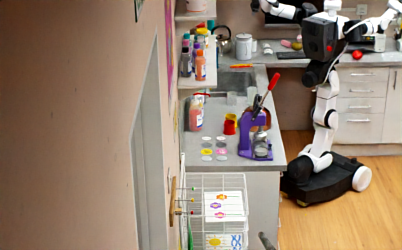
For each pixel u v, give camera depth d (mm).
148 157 2520
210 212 3462
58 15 830
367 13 5587
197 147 3882
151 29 2098
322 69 4578
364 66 5188
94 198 1065
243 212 3455
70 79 896
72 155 903
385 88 5269
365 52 5321
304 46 4591
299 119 6050
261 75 4912
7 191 617
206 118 4246
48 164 771
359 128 5434
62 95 847
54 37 808
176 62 3526
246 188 3737
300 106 5991
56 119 813
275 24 5481
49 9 784
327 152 4973
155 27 2246
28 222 686
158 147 2499
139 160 2513
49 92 780
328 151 4982
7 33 623
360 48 5210
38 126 729
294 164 4823
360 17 5604
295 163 4819
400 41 5300
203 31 3958
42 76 749
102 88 1154
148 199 2606
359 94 5297
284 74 5853
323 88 4780
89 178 1024
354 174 5045
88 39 1029
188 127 4131
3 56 610
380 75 5219
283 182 4953
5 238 610
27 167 684
